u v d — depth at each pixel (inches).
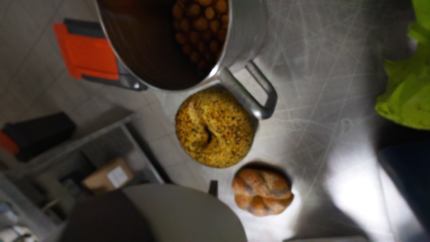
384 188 7.15
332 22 6.34
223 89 8.87
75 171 75.39
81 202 2.30
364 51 6.42
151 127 61.64
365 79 6.79
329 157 8.69
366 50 6.39
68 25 30.28
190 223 2.07
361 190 8.94
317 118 8.03
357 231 10.19
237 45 4.38
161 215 2.08
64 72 63.19
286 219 11.60
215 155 9.01
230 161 8.97
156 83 5.17
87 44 29.80
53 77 66.39
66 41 31.00
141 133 64.75
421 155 5.79
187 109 8.36
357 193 9.09
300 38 6.86
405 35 5.89
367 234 10.06
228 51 4.02
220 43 7.20
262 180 9.59
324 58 6.91
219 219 2.36
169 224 1.97
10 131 59.37
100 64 31.05
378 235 9.85
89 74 32.46
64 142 85.74
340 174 8.92
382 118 7.20
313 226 11.11
